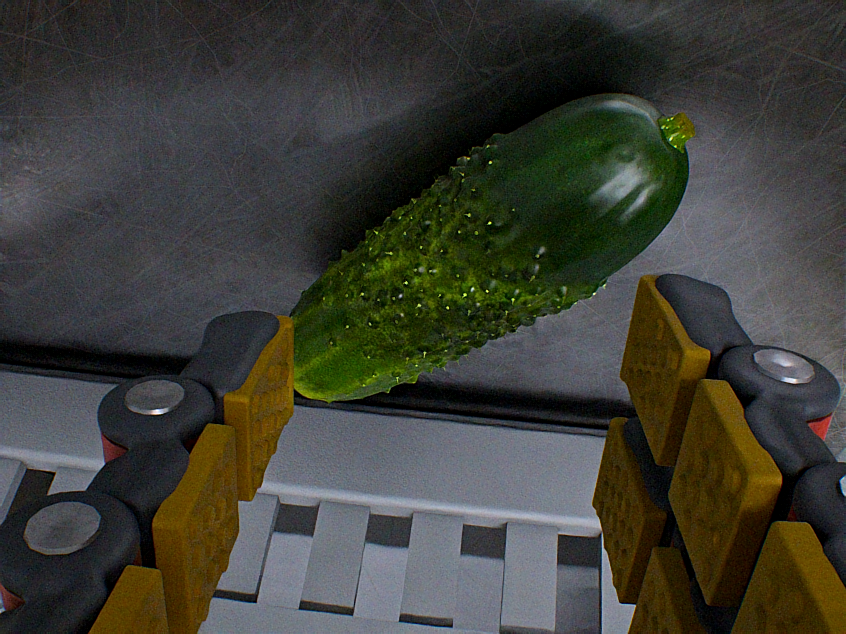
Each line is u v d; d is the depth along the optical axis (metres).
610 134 0.152
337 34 0.171
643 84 0.172
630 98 0.159
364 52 0.174
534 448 0.267
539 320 0.238
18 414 0.272
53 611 0.072
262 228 0.221
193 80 0.185
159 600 0.078
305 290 0.218
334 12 0.167
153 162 0.206
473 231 0.166
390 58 0.174
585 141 0.154
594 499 0.140
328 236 0.221
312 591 0.240
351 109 0.186
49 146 0.206
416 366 0.202
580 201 0.154
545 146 0.158
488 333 0.186
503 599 0.239
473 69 0.174
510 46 0.169
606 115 0.154
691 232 0.204
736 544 0.081
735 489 0.080
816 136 0.176
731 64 0.165
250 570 0.243
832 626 0.060
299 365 0.213
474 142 0.190
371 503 0.256
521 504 0.254
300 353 0.211
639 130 0.152
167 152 0.203
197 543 0.090
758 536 0.080
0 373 0.282
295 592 0.427
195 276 0.241
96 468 0.262
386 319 0.189
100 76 0.186
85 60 0.183
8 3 0.172
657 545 0.114
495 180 0.164
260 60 0.178
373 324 0.190
